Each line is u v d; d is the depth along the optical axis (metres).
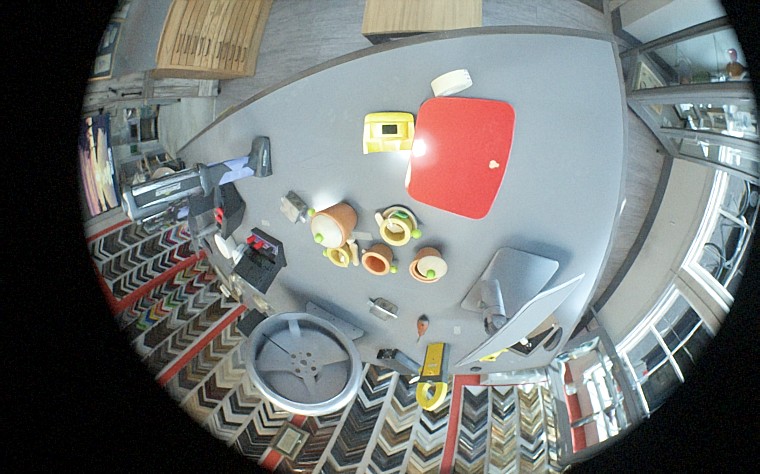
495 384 0.944
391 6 0.412
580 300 0.308
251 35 1.101
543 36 0.234
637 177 0.907
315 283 0.438
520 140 0.277
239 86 1.399
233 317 0.984
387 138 0.286
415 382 0.979
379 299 0.380
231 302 1.108
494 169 0.270
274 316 0.305
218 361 0.454
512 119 0.252
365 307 0.419
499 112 0.250
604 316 0.948
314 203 0.374
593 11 0.751
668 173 0.739
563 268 0.302
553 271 0.302
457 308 0.365
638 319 0.557
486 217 0.312
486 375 0.980
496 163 0.273
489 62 0.263
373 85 0.303
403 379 1.004
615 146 0.241
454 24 0.398
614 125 0.235
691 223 0.416
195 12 0.485
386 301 0.394
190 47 0.592
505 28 0.245
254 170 0.336
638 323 0.529
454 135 0.258
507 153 0.264
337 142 0.335
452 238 0.330
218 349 0.562
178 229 1.085
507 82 0.264
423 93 0.291
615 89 0.221
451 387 0.944
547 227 0.294
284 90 0.337
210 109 1.588
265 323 0.278
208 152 0.454
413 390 0.902
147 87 0.514
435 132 0.258
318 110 0.330
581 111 0.246
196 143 0.476
